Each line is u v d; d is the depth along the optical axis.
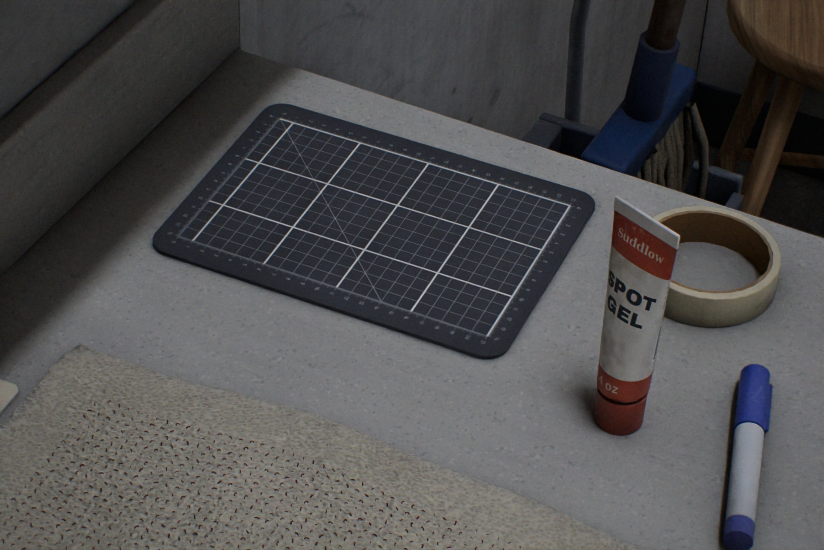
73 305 1.224
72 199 1.290
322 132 1.361
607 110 2.466
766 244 1.255
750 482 1.109
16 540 1.074
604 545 1.085
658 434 1.158
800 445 1.156
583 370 1.197
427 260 1.264
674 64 1.642
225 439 1.136
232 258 1.258
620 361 1.120
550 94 2.230
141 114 1.337
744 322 1.233
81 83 1.253
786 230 1.305
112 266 1.253
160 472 1.116
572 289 1.252
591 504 1.115
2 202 1.213
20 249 1.250
